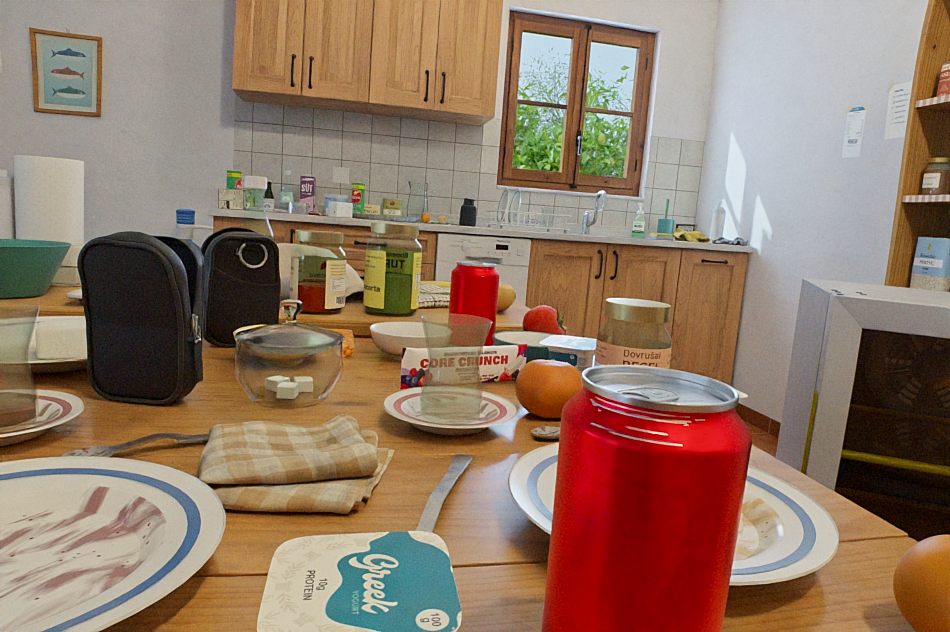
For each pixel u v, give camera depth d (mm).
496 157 3438
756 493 395
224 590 279
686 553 196
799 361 1105
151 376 521
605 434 200
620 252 3060
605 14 3440
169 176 3105
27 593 256
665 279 3135
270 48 2812
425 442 487
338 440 423
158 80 3023
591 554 206
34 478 334
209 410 526
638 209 3663
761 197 3153
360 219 2740
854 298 810
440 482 389
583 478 207
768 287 3076
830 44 2692
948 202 1810
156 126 3055
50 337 620
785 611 292
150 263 496
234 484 362
